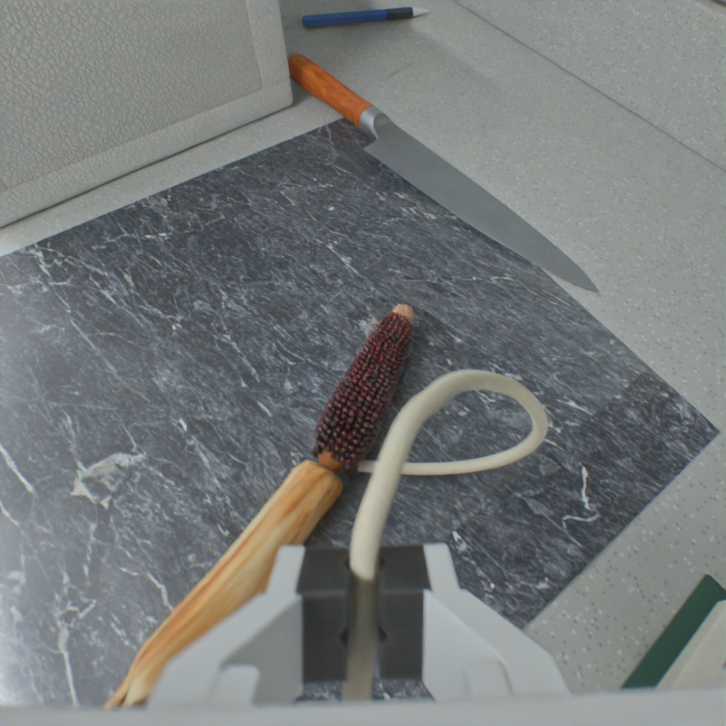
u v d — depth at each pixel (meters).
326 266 0.335
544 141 0.423
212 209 0.363
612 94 0.458
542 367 0.296
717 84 0.380
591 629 0.221
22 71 0.295
